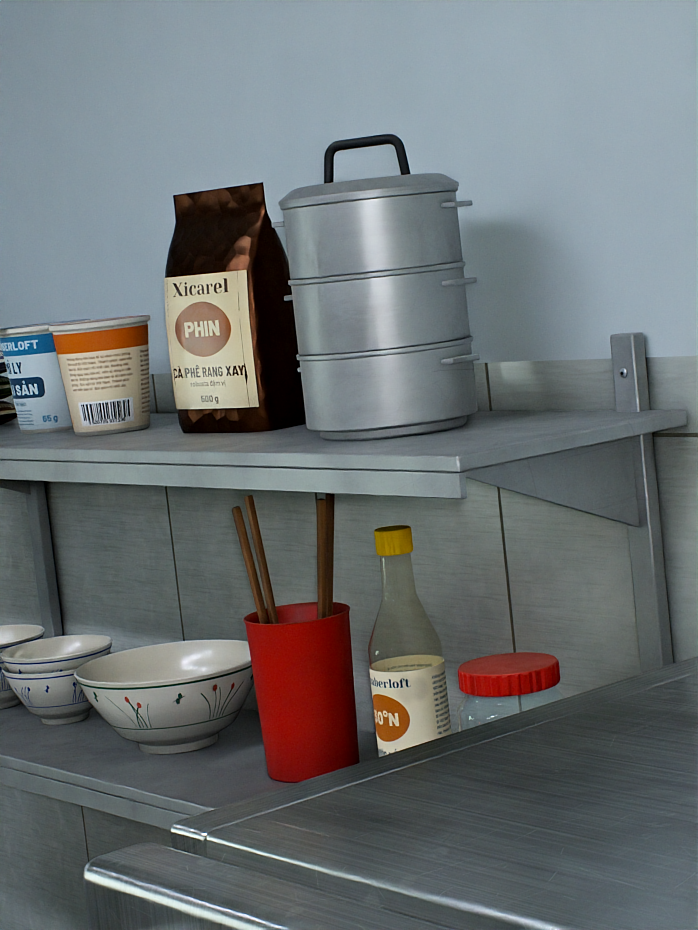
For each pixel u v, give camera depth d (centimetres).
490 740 128.3
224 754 185.7
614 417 152.3
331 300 153.6
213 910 103.6
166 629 213.4
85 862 234.2
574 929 92.5
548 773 119.1
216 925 103.2
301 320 156.7
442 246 154.4
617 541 160.7
